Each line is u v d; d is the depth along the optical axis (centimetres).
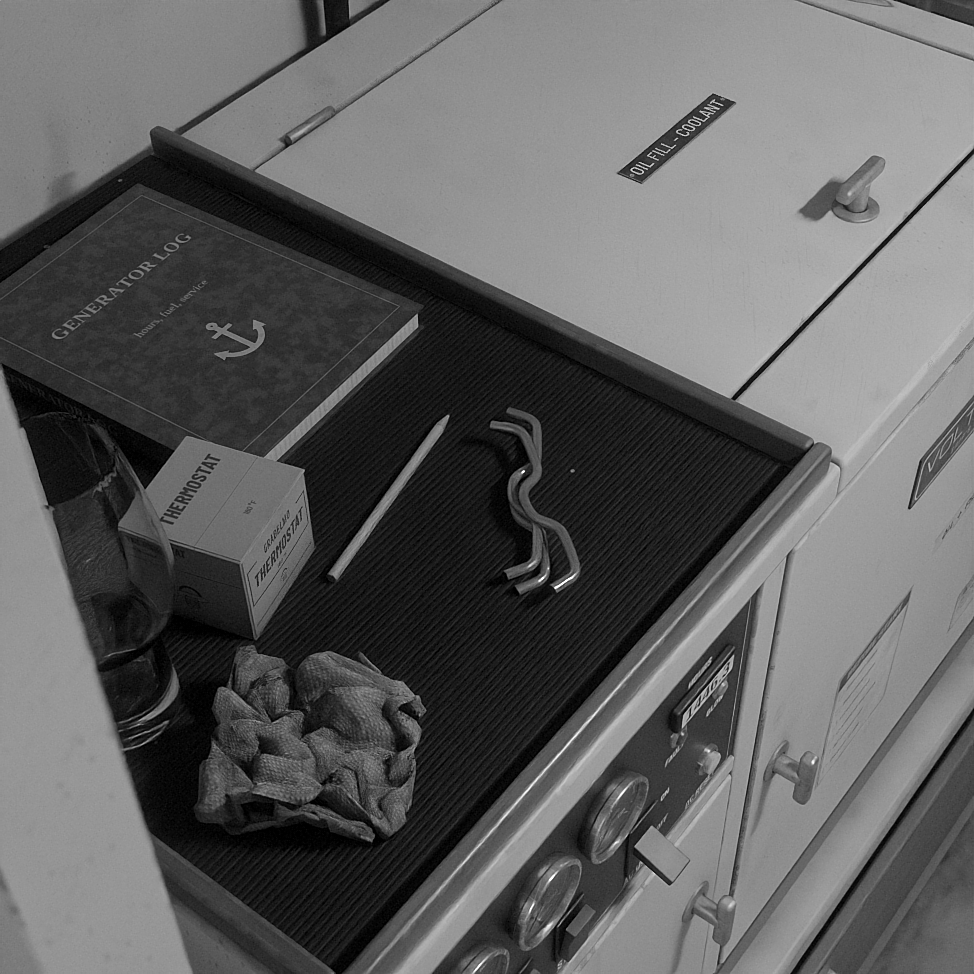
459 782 81.7
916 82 125.9
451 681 86.1
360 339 102.5
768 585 96.1
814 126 122.0
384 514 94.6
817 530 98.8
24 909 38.0
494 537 93.2
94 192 117.3
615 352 101.4
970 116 122.5
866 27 131.6
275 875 78.2
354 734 80.9
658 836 98.3
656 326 106.4
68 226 114.5
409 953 75.6
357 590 90.6
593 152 120.2
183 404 98.6
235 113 124.7
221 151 121.2
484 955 81.3
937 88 125.2
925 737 159.0
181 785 81.9
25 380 101.1
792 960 143.6
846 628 116.8
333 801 77.7
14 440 30.7
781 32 131.4
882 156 119.2
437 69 128.5
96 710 36.8
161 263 108.2
